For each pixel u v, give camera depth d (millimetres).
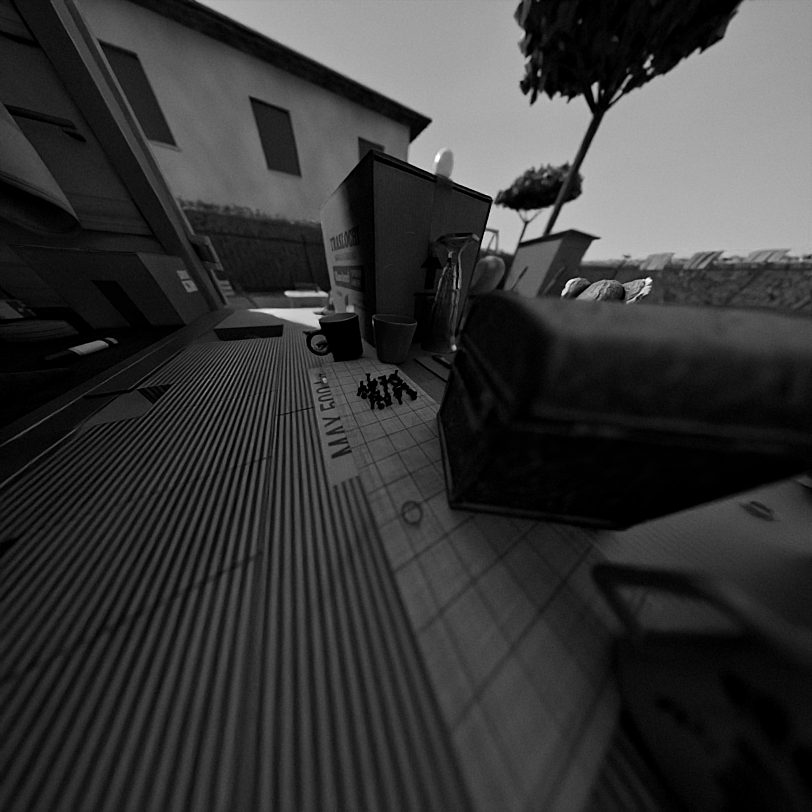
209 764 76
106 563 124
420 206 359
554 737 83
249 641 101
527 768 77
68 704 85
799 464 84
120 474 176
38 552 127
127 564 125
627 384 69
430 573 126
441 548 138
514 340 89
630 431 79
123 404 325
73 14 466
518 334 86
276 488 172
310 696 89
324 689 91
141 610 109
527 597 119
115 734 80
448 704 88
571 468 106
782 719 54
